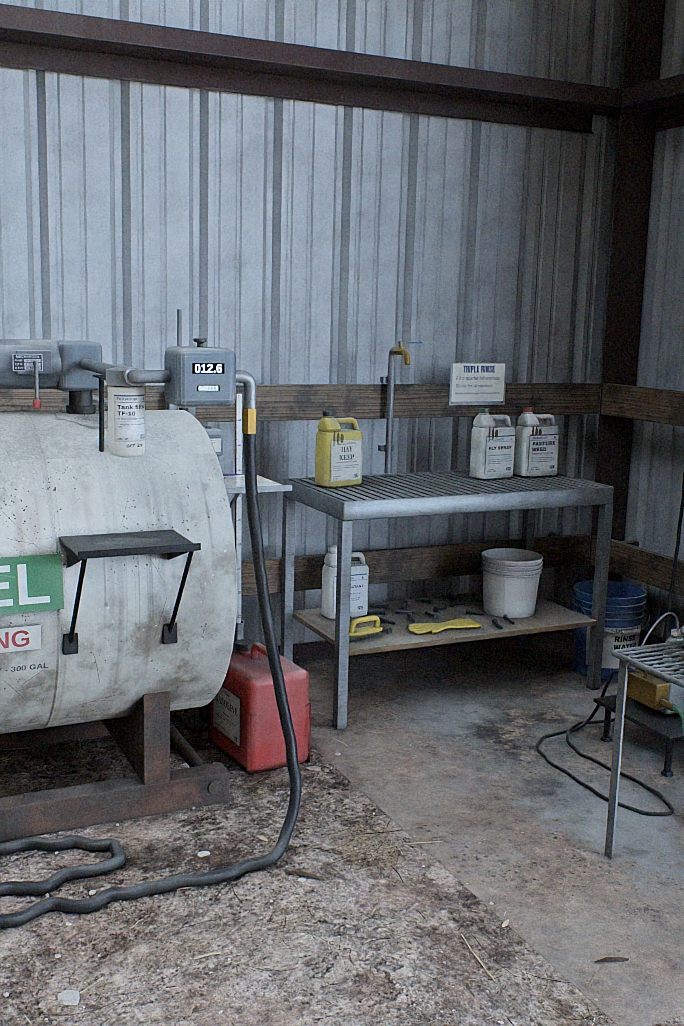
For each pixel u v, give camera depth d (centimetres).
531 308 491.0
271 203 433.8
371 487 417.7
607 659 457.7
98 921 270.5
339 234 448.5
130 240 409.8
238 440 393.6
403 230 460.5
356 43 433.6
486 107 462.7
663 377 483.1
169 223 414.7
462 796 345.5
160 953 257.9
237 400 391.0
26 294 397.2
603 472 500.0
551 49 472.2
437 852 309.2
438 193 460.9
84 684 305.8
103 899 276.2
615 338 489.4
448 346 476.2
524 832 322.5
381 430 469.5
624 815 335.2
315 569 445.4
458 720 409.9
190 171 415.8
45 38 373.1
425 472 458.3
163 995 242.2
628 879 297.1
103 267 407.2
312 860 303.3
